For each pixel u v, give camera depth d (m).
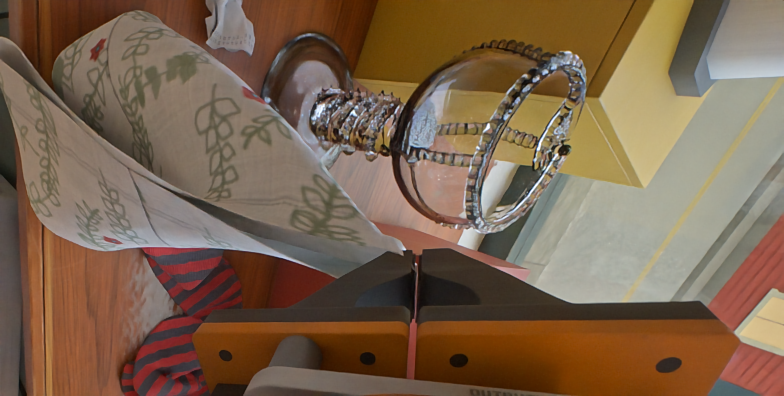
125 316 0.432
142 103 0.222
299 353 0.072
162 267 0.412
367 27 0.423
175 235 0.228
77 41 0.263
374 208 0.572
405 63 0.397
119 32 0.240
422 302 0.121
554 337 0.063
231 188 0.188
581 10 0.296
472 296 0.100
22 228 0.350
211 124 0.194
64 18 0.285
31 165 0.274
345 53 0.423
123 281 0.411
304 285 0.492
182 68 0.205
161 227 0.227
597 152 0.400
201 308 0.460
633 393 0.066
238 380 0.088
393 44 0.405
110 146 0.195
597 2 0.289
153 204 0.210
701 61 0.321
